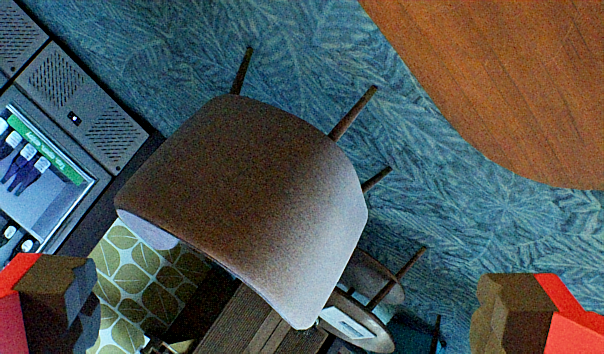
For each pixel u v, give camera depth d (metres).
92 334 0.113
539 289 0.106
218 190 1.730
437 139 1.982
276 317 4.419
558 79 0.252
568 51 0.236
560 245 2.049
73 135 3.178
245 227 1.684
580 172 0.291
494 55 0.264
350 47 1.850
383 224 2.760
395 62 1.785
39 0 2.908
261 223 1.701
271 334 4.402
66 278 0.102
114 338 4.255
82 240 3.223
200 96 2.762
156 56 2.678
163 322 4.473
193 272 4.609
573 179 0.299
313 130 1.858
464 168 2.026
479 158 1.929
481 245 2.387
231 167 1.769
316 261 1.840
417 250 2.777
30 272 0.103
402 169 2.270
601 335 0.089
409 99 1.894
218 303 4.261
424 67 0.299
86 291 0.109
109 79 3.249
